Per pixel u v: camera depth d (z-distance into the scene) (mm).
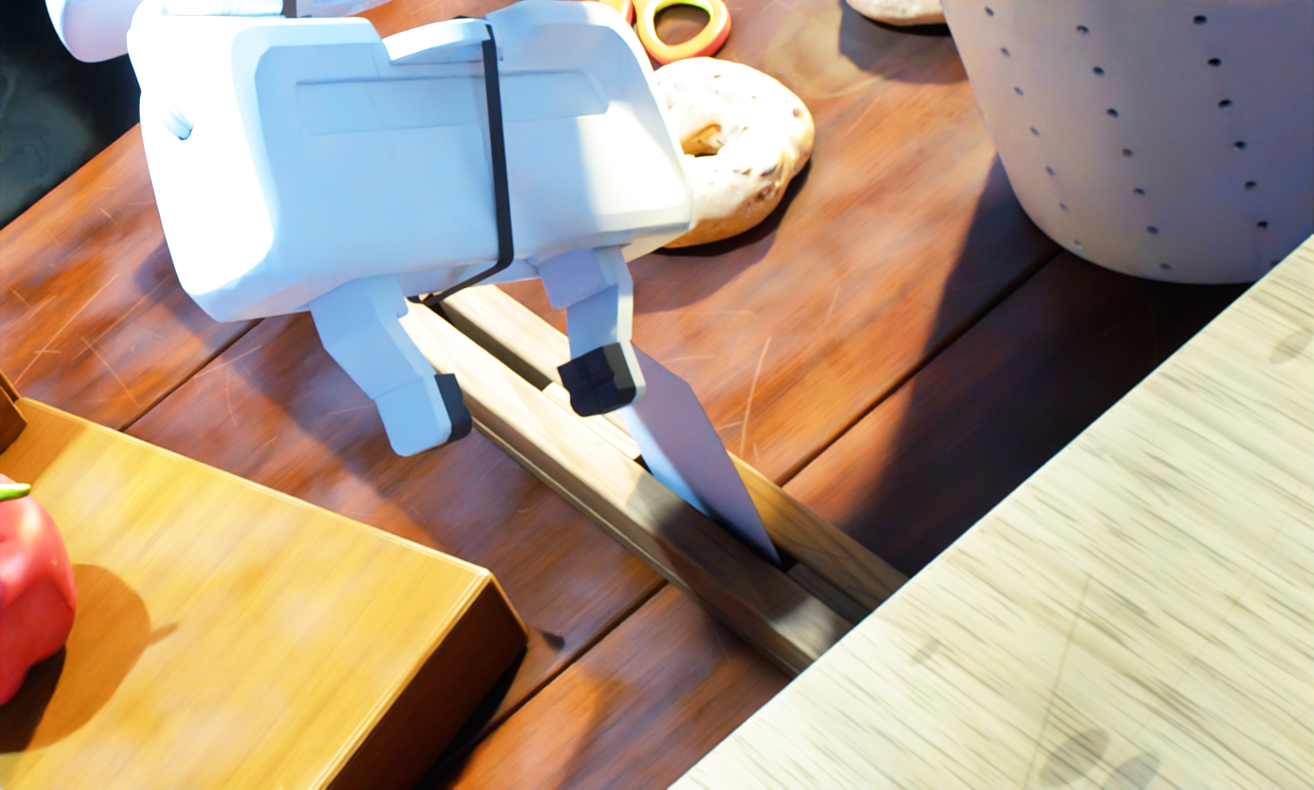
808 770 442
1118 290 955
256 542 1000
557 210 791
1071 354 944
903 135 1060
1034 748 426
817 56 1115
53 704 987
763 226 1059
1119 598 439
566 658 949
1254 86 871
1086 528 452
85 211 1271
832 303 1013
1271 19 853
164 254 1220
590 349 810
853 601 865
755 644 907
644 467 956
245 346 1149
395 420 742
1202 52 864
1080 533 451
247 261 703
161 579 1008
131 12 786
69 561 989
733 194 1046
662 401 876
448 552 1011
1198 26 857
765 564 890
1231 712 415
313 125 732
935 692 442
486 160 776
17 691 988
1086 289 962
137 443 1070
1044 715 430
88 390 1175
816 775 441
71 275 1240
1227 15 853
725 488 889
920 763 434
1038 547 453
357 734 912
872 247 1024
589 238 800
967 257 999
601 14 831
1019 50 905
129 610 1004
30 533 966
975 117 1049
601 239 805
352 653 939
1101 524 451
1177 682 423
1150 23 861
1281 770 405
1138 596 438
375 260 725
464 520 1019
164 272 1210
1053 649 438
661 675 925
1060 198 954
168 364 1163
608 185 814
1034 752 426
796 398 987
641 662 933
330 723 920
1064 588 445
